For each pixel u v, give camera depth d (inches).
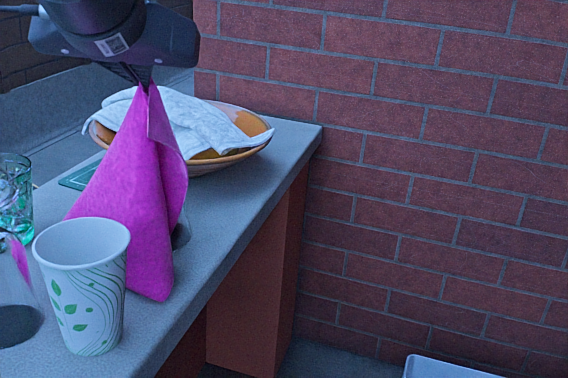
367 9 38.20
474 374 38.59
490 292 44.86
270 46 41.50
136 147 19.94
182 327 21.47
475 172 40.88
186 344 43.63
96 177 21.03
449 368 39.02
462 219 42.83
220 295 45.44
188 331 43.48
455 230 43.42
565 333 44.35
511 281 43.85
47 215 26.78
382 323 49.59
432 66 38.52
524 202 40.73
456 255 44.35
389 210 44.43
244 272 43.58
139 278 21.00
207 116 31.28
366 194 44.44
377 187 43.86
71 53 15.36
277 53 41.57
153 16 14.29
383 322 49.51
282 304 44.94
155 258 21.08
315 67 41.13
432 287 46.34
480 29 36.53
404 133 41.24
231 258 25.94
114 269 17.19
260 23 40.97
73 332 17.80
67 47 14.88
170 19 14.66
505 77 37.36
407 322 48.69
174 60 15.33
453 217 42.99
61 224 18.33
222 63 43.33
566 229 40.61
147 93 19.66
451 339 48.04
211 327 47.37
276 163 35.02
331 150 43.68
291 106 43.10
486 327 46.42
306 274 49.85
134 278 21.00
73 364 18.07
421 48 38.22
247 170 33.63
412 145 41.45
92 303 17.20
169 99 31.55
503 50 36.65
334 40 39.83
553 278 42.62
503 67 37.12
